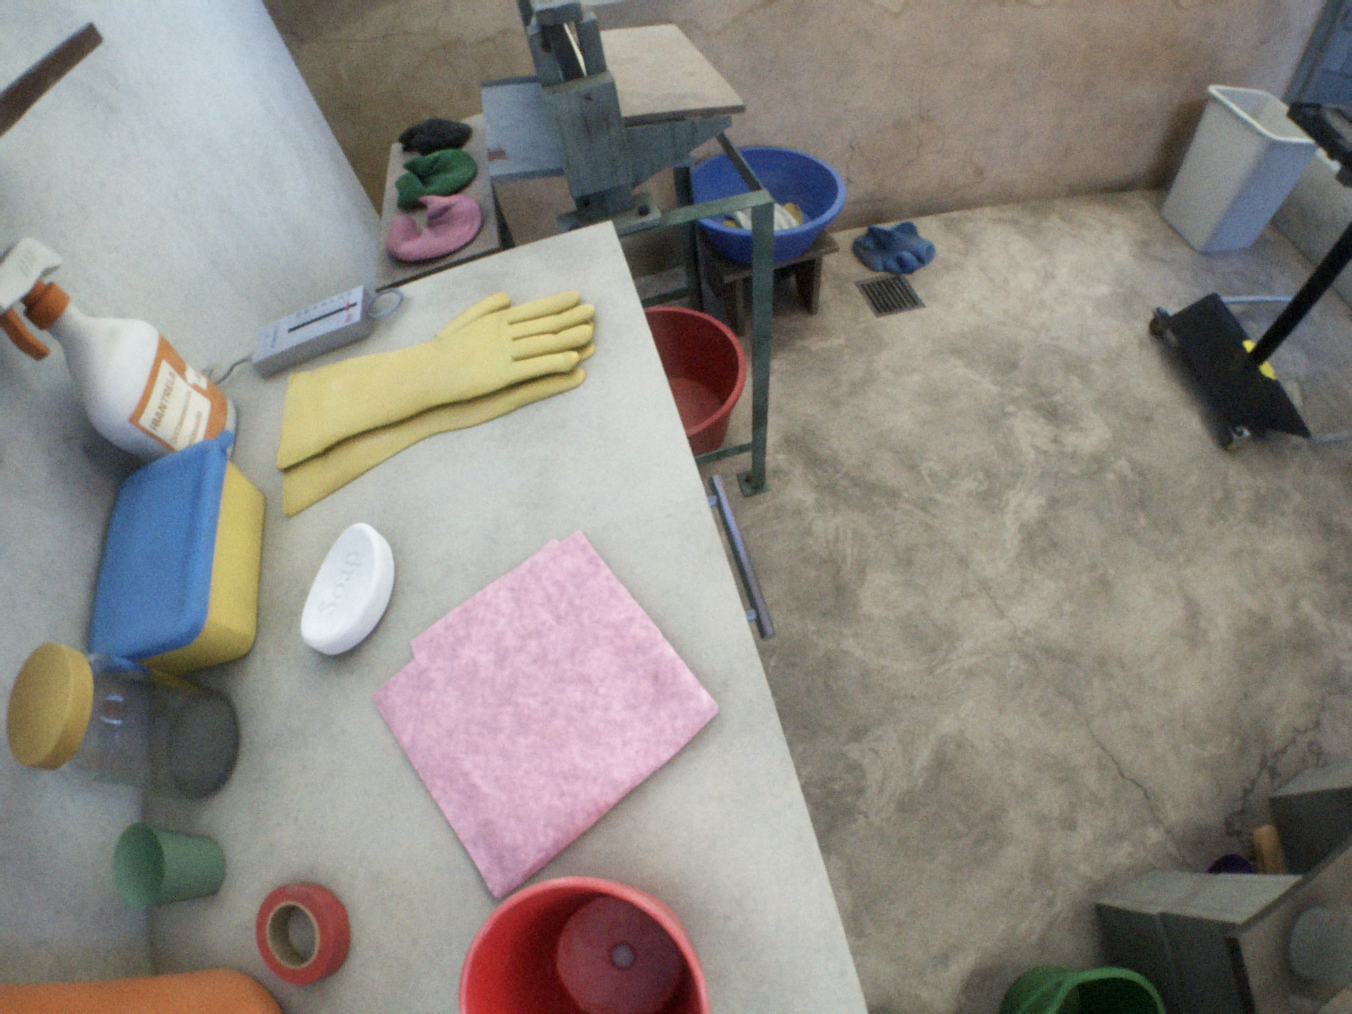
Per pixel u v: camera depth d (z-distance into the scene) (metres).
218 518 0.376
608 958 0.281
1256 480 1.137
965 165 1.479
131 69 0.439
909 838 0.952
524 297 0.517
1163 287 1.429
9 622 0.282
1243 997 0.455
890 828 0.965
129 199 0.453
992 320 1.426
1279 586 1.022
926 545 1.184
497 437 0.449
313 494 0.445
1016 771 0.972
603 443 0.434
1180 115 1.344
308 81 0.919
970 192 1.572
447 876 0.316
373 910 0.310
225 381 0.534
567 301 0.491
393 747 0.353
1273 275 1.421
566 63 0.519
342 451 0.457
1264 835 0.787
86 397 0.343
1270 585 1.027
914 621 1.120
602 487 0.418
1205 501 1.136
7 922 0.208
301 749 0.359
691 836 0.313
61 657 0.251
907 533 1.201
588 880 0.225
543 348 0.467
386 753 0.352
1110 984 0.692
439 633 0.377
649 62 0.665
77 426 0.375
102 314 0.414
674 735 0.328
